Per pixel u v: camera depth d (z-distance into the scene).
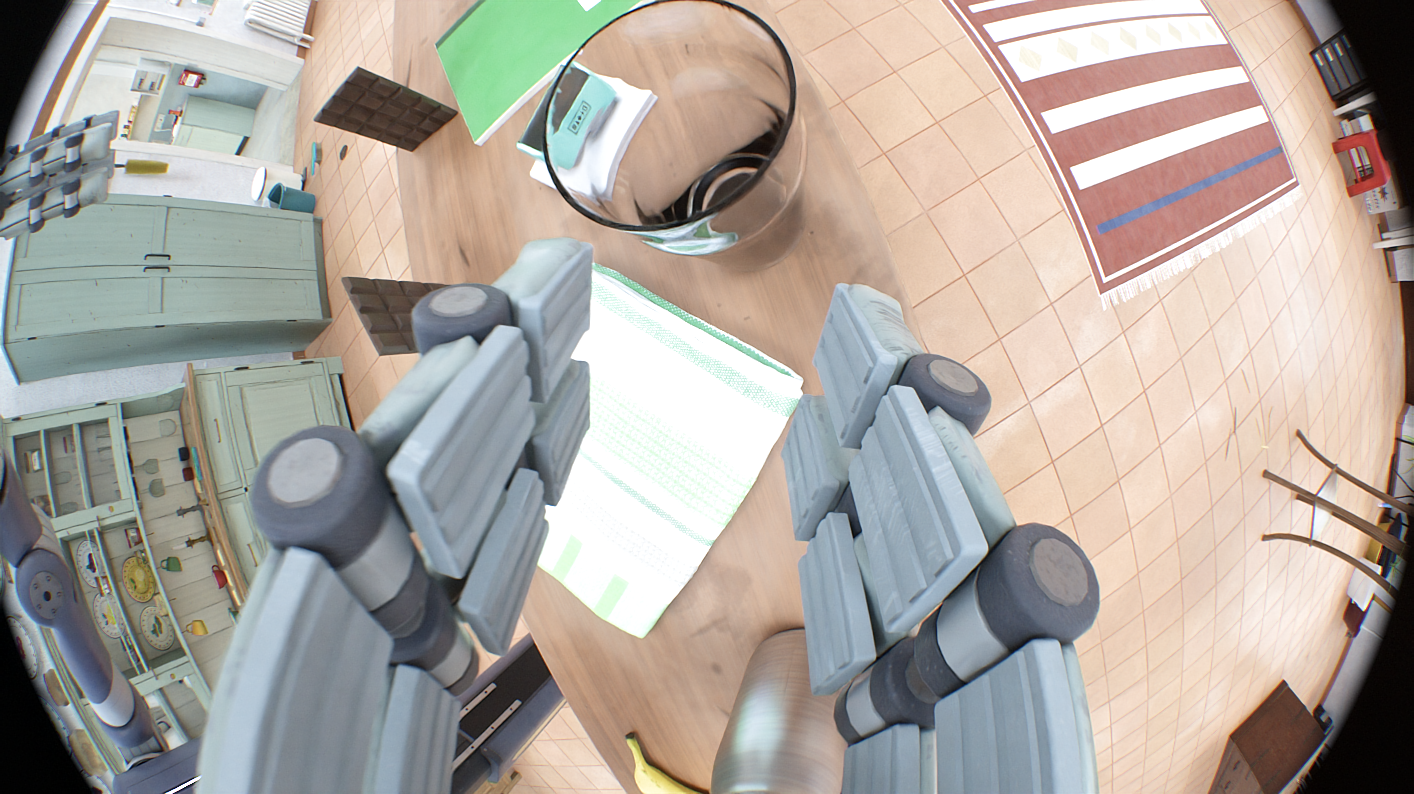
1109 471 0.974
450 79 0.330
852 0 1.067
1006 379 1.069
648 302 0.270
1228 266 0.745
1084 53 0.843
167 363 1.135
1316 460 0.527
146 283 0.832
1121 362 0.944
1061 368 1.013
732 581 0.298
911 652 0.054
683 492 0.284
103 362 0.697
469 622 0.054
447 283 0.351
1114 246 0.916
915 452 0.051
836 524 0.074
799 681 0.221
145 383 0.987
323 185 1.891
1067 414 1.015
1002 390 1.075
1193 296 0.823
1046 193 0.976
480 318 0.057
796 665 0.236
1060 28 0.855
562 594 0.344
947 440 0.051
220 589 1.116
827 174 0.257
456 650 0.052
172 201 0.939
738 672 0.304
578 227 0.309
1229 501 0.781
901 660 0.053
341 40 1.863
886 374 0.067
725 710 0.311
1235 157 0.650
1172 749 0.764
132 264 0.746
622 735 0.346
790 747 0.172
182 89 1.476
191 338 1.143
